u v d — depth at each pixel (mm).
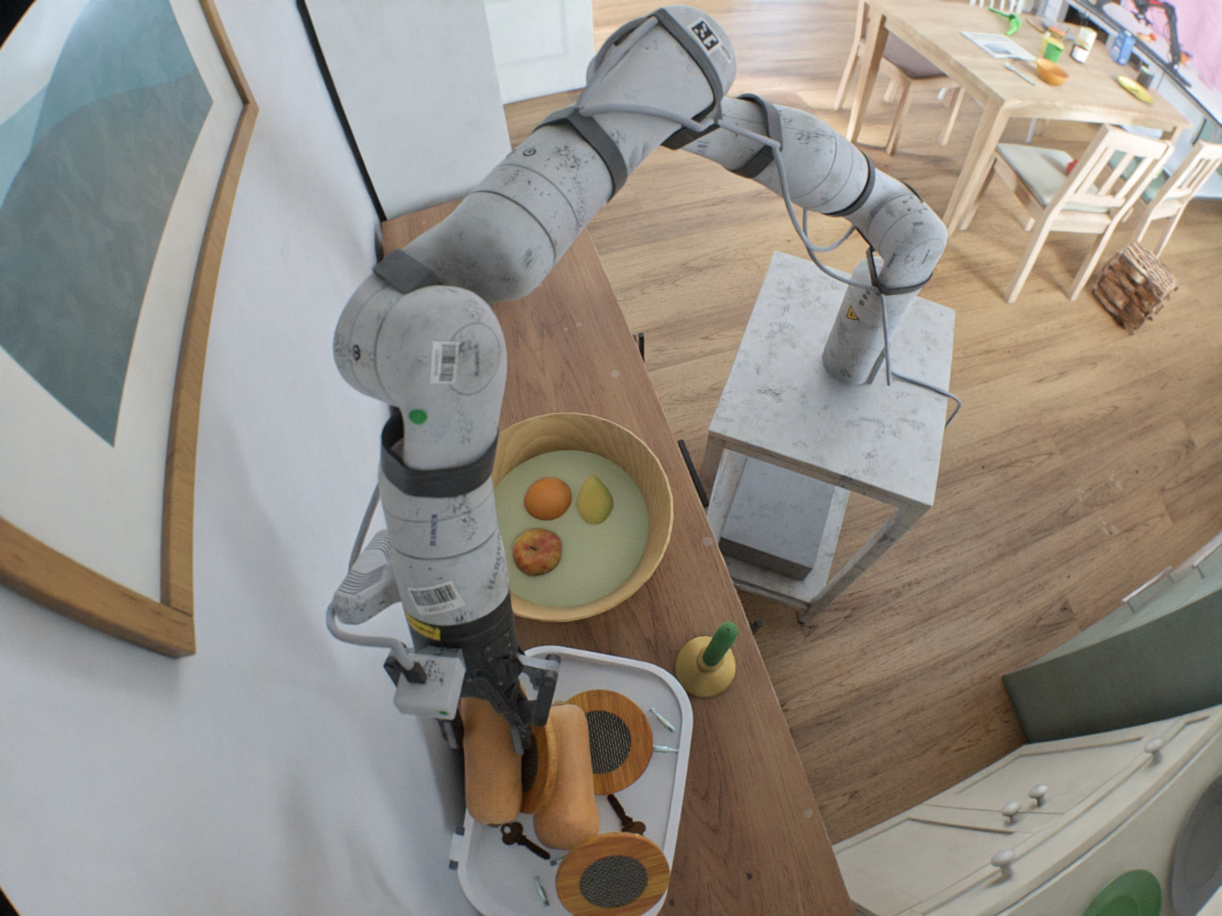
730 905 609
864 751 1390
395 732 560
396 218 1155
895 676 1474
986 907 558
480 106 1071
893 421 899
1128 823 563
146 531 268
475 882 466
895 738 1400
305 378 603
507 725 475
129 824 181
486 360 302
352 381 318
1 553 148
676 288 2090
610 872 450
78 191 230
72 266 228
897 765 1367
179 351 341
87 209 241
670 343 1978
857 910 799
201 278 374
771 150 501
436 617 363
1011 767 1177
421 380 282
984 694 1432
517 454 818
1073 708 1154
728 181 2372
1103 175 1957
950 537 1644
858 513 1689
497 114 1100
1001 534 1641
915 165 2456
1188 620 789
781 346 967
